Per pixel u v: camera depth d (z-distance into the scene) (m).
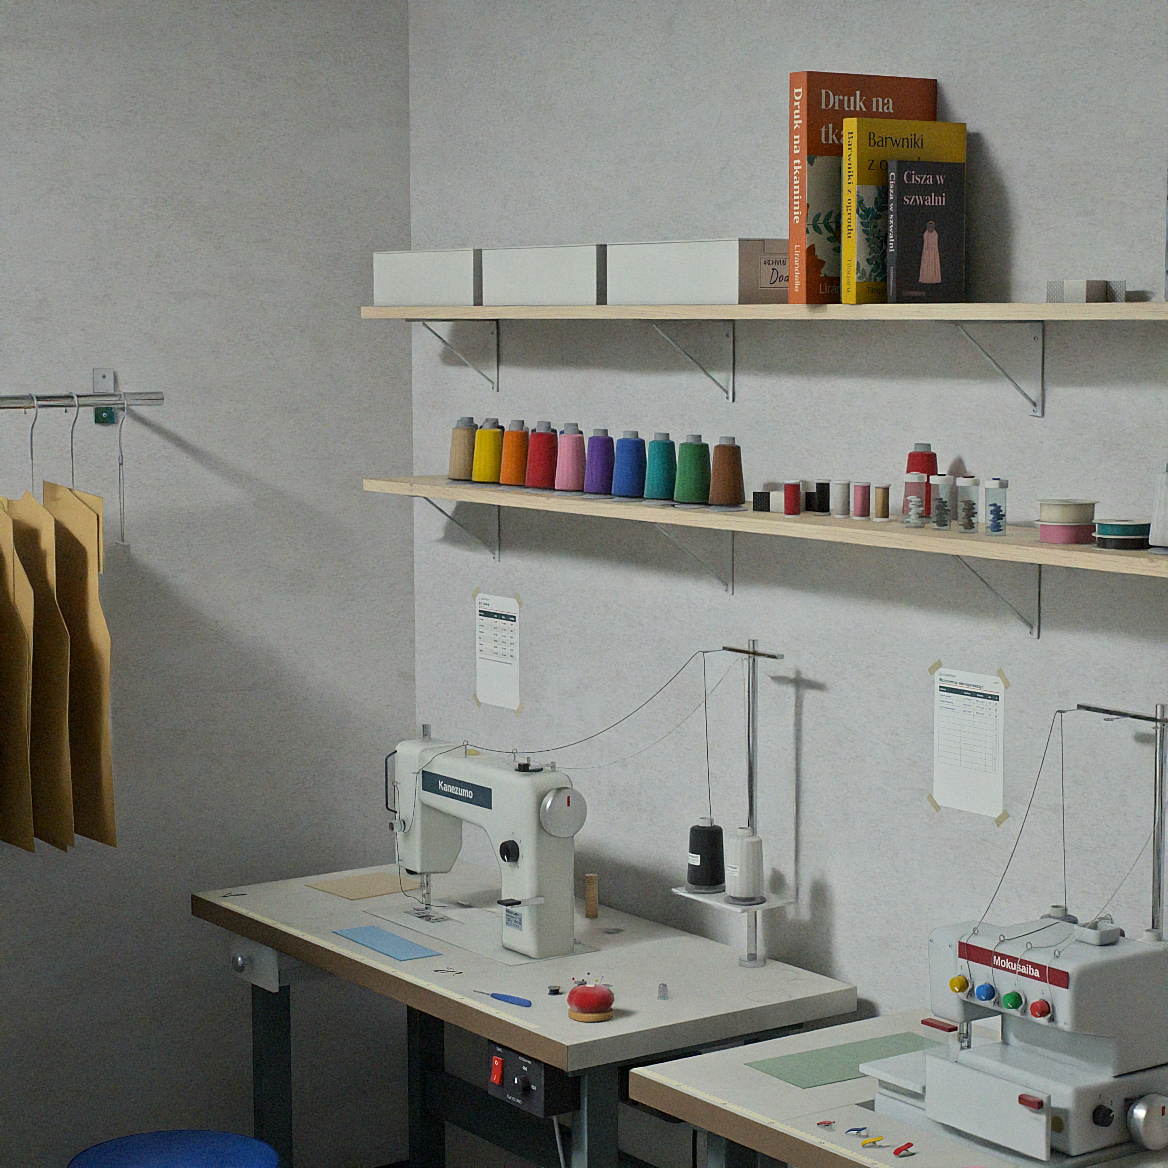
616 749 4.594
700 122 4.282
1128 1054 3.216
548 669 4.755
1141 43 3.486
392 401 5.060
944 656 3.881
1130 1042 3.216
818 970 4.172
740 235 4.215
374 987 4.166
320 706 5.025
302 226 4.913
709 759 4.373
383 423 5.052
